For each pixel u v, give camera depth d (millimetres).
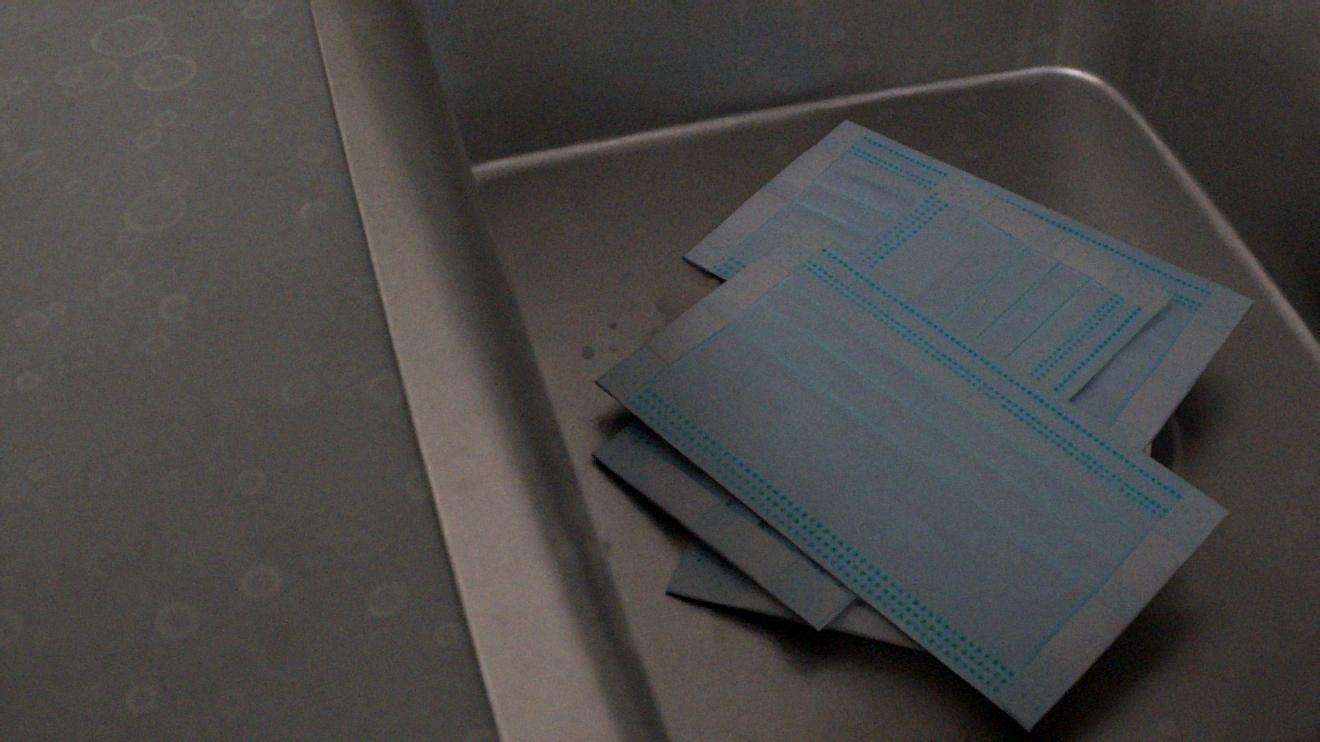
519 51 531
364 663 248
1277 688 415
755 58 565
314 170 332
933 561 425
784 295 493
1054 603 410
